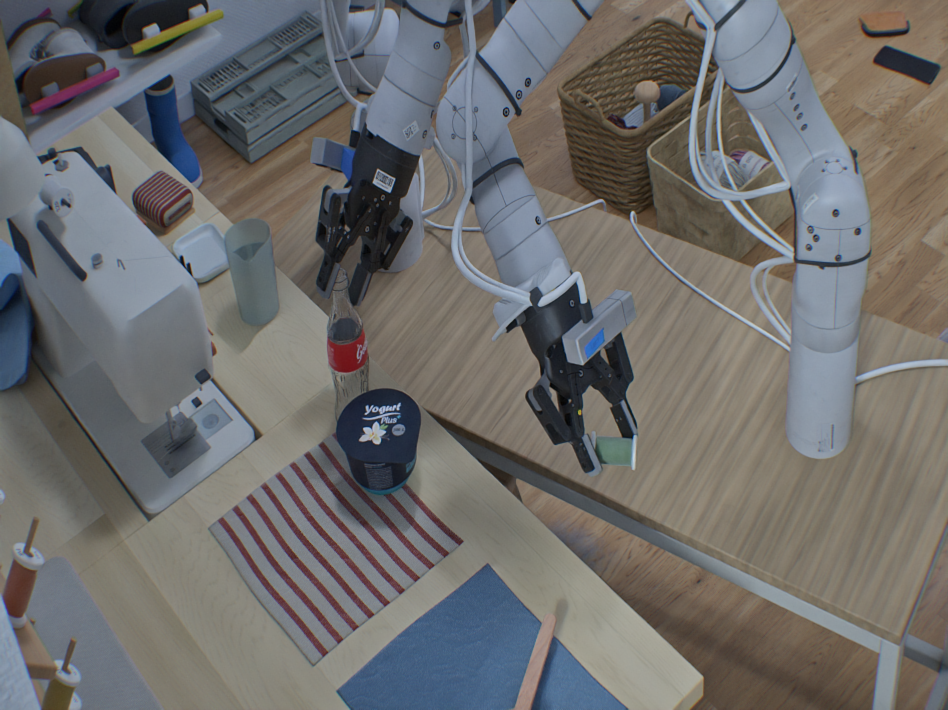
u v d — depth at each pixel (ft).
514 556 5.308
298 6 12.948
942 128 11.191
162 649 5.187
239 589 5.346
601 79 11.212
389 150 5.368
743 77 5.228
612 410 5.243
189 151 11.793
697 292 6.866
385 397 5.652
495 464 6.416
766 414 6.263
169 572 5.440
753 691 7.843
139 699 4.577
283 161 11.877
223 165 11.945
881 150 11.075
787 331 6.608
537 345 5.086
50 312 6.143
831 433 5.973
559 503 8.971
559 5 4.928
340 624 5.176
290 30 12.768
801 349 5.831
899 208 10.561
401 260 7.204
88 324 5.592
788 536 5.780
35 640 3.268
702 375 6.476
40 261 5.899
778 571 5.665
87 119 10.355
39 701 3.570
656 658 4.919
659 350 6.621
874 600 5.503
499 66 4.965
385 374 6.064
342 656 5.082
